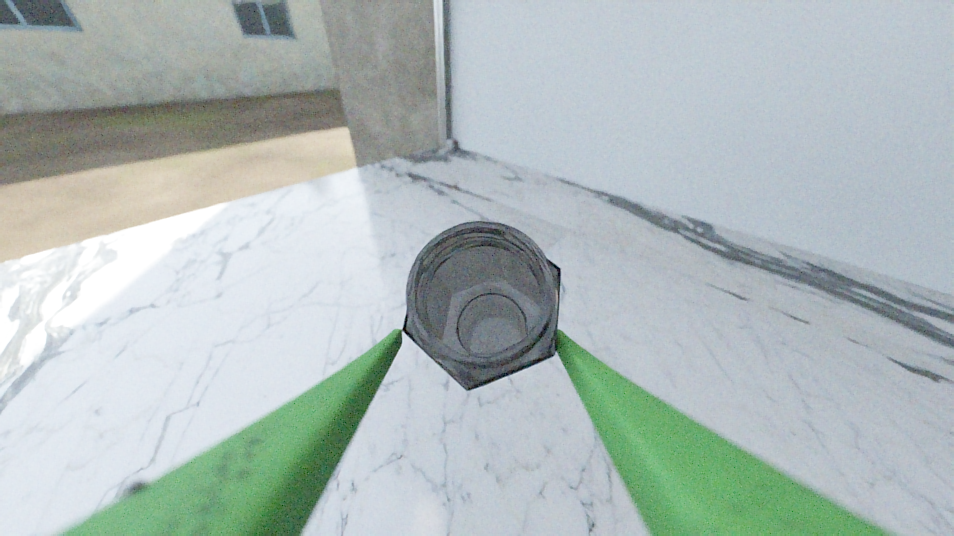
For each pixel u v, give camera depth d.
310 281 0.436
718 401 0.314
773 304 0.442
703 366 0.348
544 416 0.293
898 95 0.425
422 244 0.528
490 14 0.739
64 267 0.436
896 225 0.481
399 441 0.269
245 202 0.625
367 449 0.263
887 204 0.477
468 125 0.941
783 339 0.388
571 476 0.253
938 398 0.329
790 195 0.544
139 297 0.395
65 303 0.381
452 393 0.308
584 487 0.247
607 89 0.652
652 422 0.069
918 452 0.282
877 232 0.497
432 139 1.133
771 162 0.540
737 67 0.513
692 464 0.057
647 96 0.612
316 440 0.064
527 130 0.819
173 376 0.309
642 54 0.587
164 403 0.286
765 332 0.396
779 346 0.378
